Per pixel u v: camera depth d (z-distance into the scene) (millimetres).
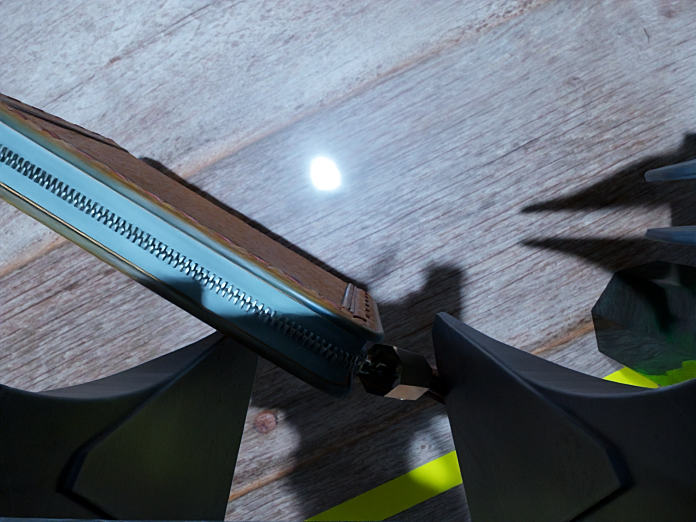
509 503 84
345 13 228
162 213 100
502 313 252
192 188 238
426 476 263
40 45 226
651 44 234
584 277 250
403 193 241
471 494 108
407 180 240
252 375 133
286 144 236
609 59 235
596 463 55
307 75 232
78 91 230
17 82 228
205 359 92
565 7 231
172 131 234
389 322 251
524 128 239
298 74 232
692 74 237
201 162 236
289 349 102
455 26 231
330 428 258
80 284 243
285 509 264
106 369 250
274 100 233
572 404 62
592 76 236
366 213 242
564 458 63
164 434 74
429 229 244
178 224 100
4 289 242
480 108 237
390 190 241
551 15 231
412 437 260
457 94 235
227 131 235
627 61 235
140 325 247
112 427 59
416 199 242
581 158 241
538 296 251
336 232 243
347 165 239
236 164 237
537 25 232
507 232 246
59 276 242
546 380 74
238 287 102
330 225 243
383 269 247
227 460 110
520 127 238
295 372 101
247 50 229
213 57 229
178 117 233
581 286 251
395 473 263
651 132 241
